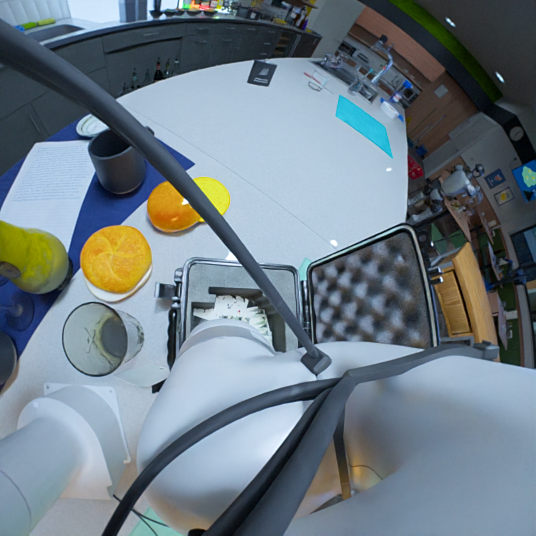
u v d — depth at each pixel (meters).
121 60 0.725
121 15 0.469
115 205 0.283
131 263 0.233
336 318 0.243
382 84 3.202
